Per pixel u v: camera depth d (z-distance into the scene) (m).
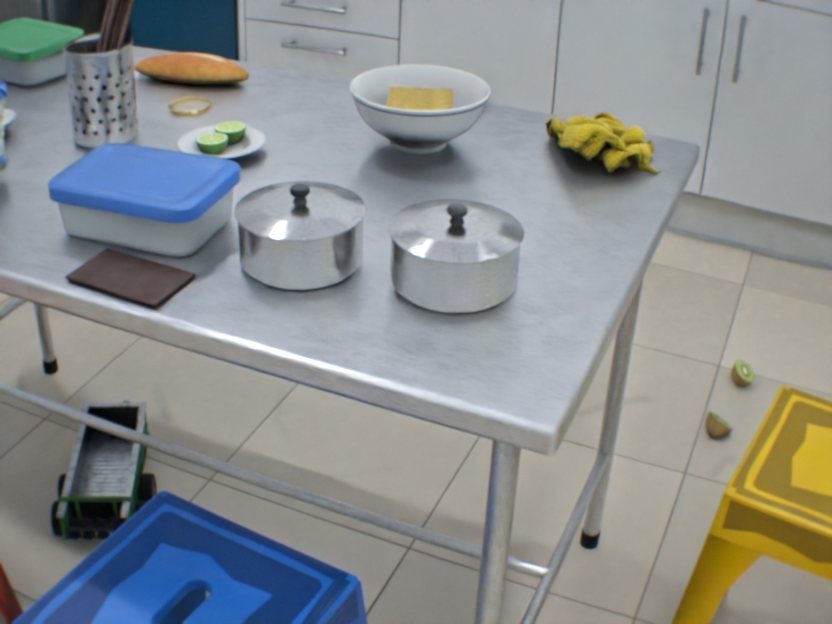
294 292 1.056
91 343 2.278
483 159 1.353
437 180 1.293
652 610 1.648
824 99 2.390
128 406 1.921
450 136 1.324
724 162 2.582
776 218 2.656
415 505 1.863
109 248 1.128
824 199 2.508
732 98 2.494
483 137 1.418
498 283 1.017
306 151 1.363
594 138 1.300
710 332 2.374
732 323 2.411
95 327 2.334
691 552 1.763
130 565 1.097
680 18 2.455
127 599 1.054
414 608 1.652
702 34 2.408
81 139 1.367
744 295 2.523
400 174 1.306
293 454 1.976
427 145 1.341
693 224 2.768
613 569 1.730
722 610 1.644
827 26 2.302
